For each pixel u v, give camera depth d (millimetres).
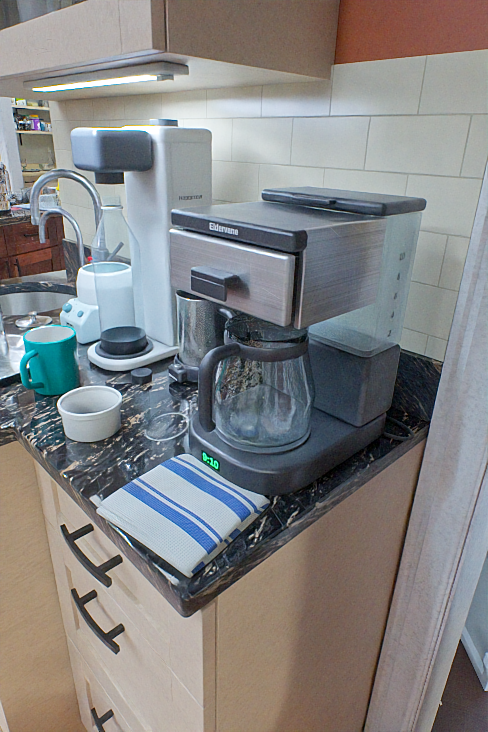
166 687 632
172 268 581
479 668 1323
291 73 689
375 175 734
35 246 2787
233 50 611
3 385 845
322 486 619
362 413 650
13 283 1429
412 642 931
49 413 764
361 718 1077
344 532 681
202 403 560
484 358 685
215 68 662
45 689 988
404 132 686
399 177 708
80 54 644
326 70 734
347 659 873
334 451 627
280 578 590
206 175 890
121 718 836
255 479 581
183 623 537
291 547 584
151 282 938
